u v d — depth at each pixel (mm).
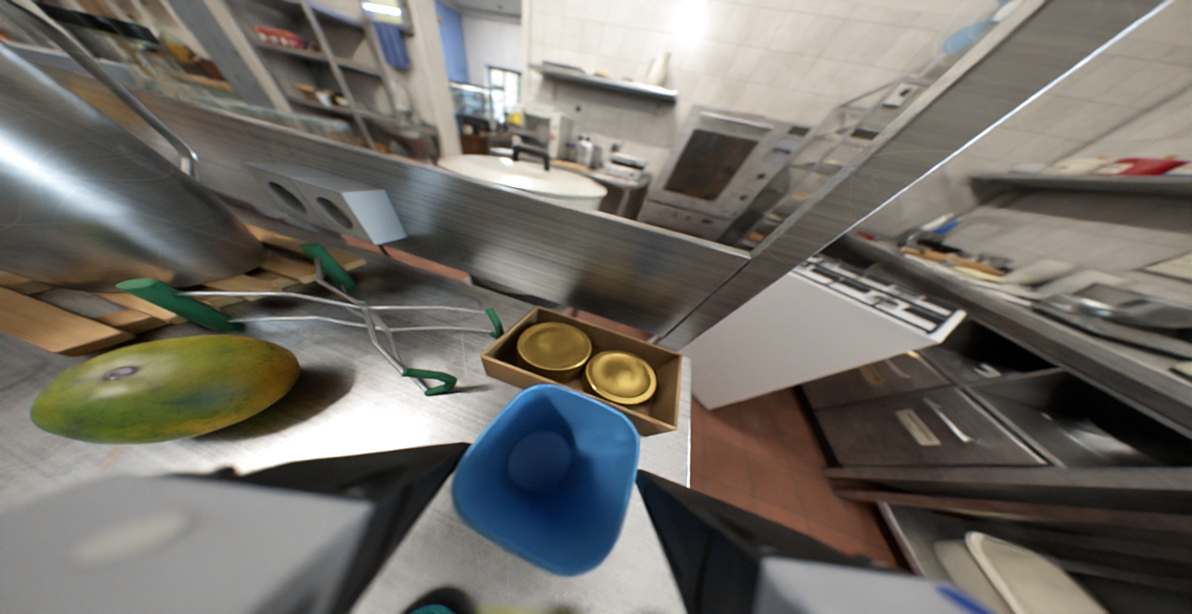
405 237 274
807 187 1672
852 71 1251
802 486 907
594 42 1480
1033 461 576
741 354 889
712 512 64
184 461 125
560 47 1547
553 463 155
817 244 142
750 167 1291
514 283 276
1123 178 883
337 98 2098
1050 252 1110
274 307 217
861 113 1346
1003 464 616
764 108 1454
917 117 95
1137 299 737
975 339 868
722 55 1353
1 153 119
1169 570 631
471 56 6445
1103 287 792
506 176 403
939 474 697
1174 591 600
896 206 1594
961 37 990
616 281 219
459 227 234
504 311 274
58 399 97
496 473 120
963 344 896
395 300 255
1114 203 1022
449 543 119
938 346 934
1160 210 917
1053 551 768
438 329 223
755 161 1265
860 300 586
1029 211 1249
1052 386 656
